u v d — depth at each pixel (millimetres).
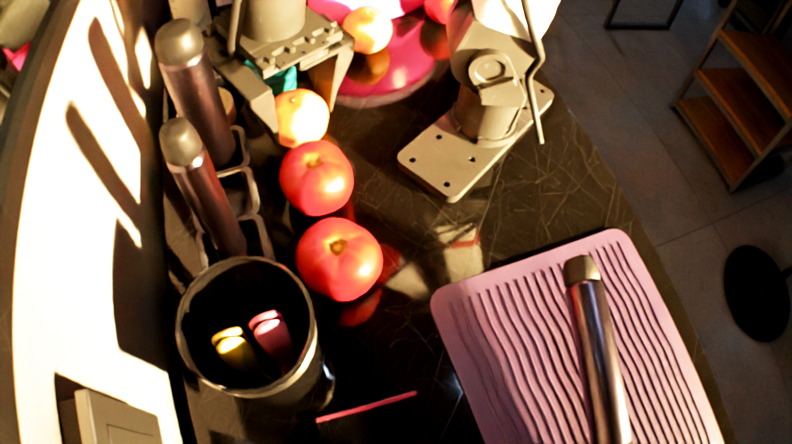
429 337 361
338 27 385
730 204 1477
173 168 236
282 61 341
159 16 547
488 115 413
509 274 389
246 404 323
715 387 344
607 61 1812
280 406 320
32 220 179
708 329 1218
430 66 515
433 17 538
